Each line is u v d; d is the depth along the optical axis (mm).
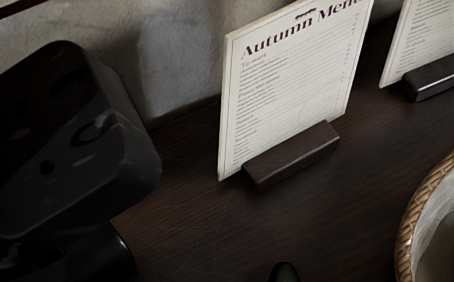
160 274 813
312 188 868
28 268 296
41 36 730
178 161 879
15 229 244
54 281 287
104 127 244
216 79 926
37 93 252
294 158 858
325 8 724
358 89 935
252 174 847
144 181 252
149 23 794
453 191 839
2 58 725
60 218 244
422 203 780
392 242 840
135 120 260
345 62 817
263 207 855
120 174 239
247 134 813
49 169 249
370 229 846
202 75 906
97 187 239
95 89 246
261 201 858
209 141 893
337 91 854
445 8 854
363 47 966
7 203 246
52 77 251
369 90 935
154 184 258
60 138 246
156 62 845
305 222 848
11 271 288
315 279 816
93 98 246
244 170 854
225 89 730
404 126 912
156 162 257
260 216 849
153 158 256
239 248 830
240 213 850
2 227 245
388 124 913
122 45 797
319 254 830
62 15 724
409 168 885
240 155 838
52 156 245
